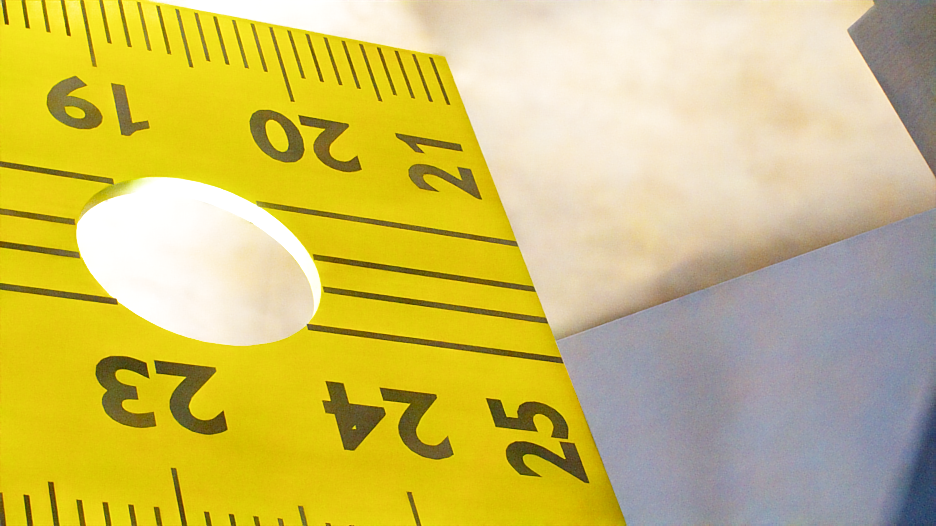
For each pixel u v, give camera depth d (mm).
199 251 129
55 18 108
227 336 132
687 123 120
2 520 82
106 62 107
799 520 95
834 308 108
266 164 105
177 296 131
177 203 128
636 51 118
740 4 116
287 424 92
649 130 121
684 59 118
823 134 119
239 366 93
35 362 89
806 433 100
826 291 109
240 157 105
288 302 130
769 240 123
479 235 107
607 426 114
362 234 104
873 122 118
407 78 116
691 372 112
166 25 111
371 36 120
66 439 86
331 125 110
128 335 92
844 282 109
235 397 92
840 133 119
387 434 94
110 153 101
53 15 108
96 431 87
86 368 90
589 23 118
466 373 99
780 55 117
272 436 91
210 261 130
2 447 84
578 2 117
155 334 93
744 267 125
